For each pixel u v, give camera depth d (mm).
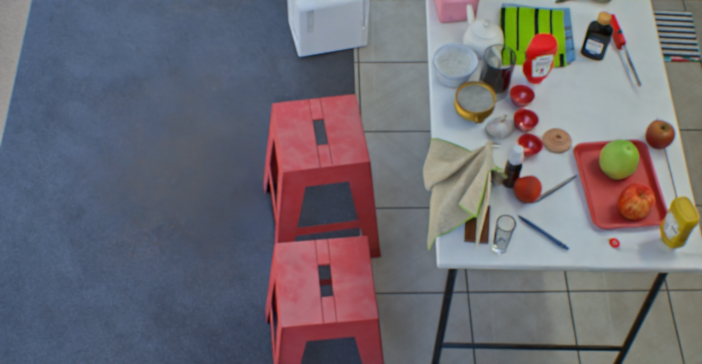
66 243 3046
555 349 2664
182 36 3530
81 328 2889
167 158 3233
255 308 2940
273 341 2675
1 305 2923
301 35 3389
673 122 2449
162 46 3501
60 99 3357
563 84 2507
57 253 3025
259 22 3577
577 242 2248
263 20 3583
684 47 3558
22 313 2910
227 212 3124
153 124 3309
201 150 3255
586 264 2217
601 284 3016
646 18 2643
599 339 2913
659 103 2481
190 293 2961
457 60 2479
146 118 3322
